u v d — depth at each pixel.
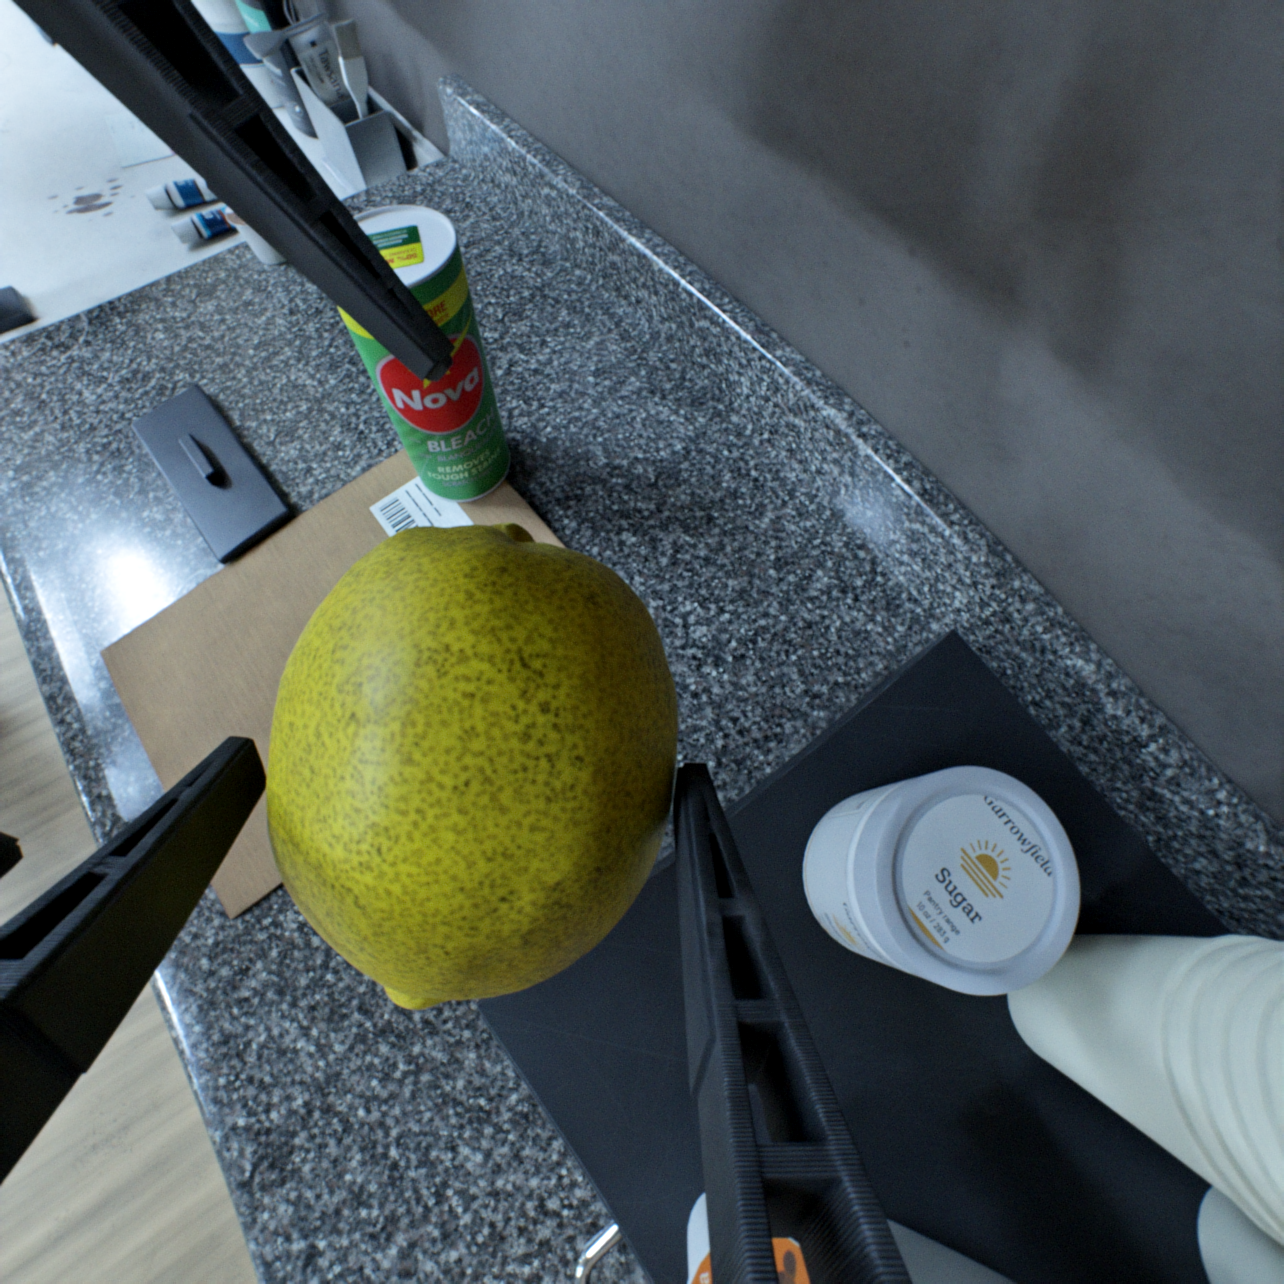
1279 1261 0.196
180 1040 0.292
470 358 0.316
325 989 0.305
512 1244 0.266
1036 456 0.290
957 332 0.288
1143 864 0.270
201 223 0.653
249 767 0.099
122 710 0.359
